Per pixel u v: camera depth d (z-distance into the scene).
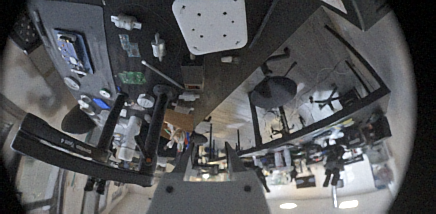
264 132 2.701
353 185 2.882
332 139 0.874
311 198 4.386
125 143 0.489
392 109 0.452
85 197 1.272
